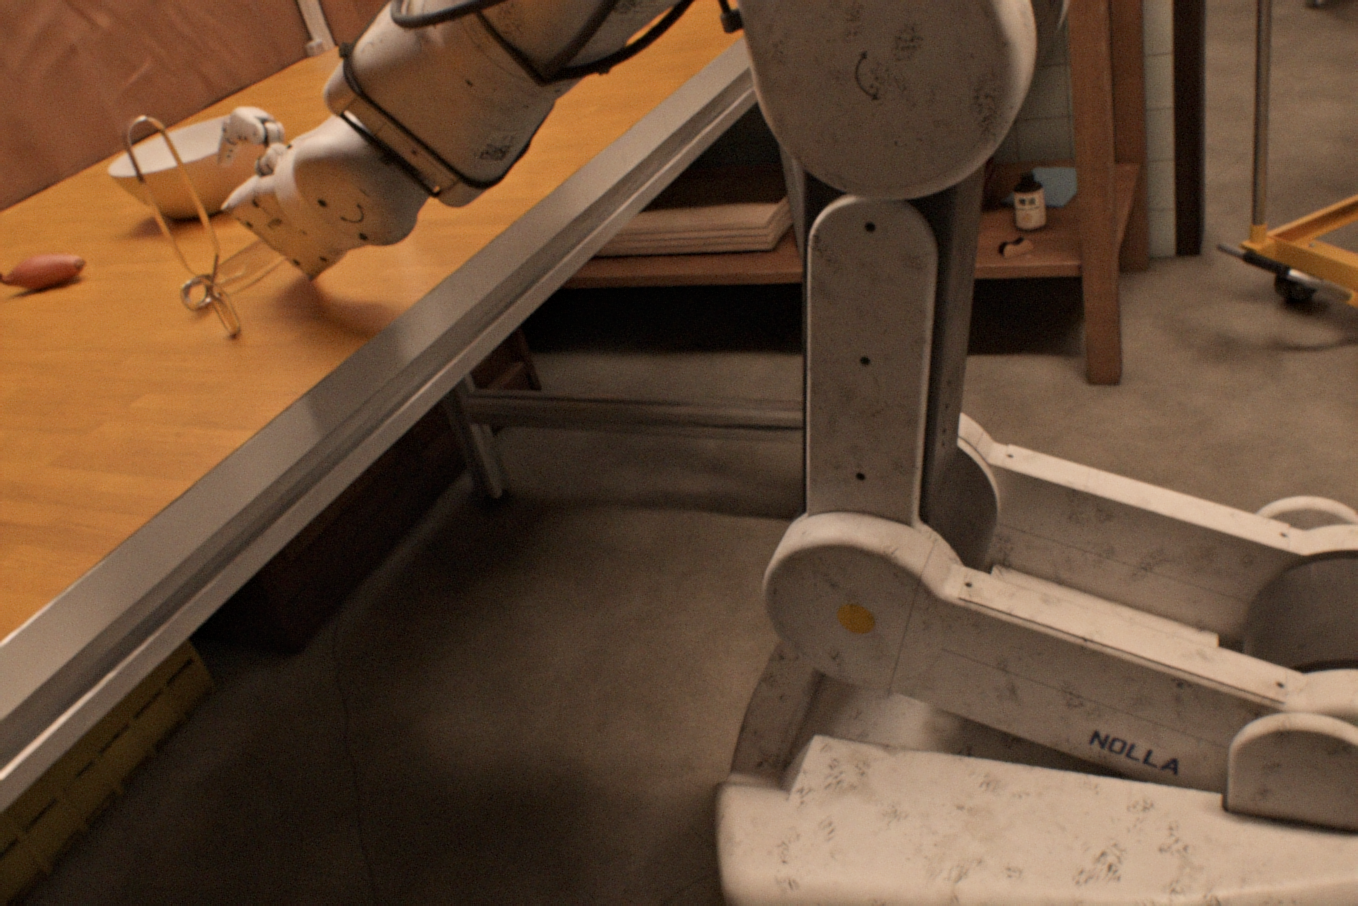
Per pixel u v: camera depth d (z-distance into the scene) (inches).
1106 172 70.69
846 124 26.87
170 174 42.17
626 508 79.44
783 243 88.31
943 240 29.50
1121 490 37.78
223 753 67.75
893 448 33.18
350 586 78.38
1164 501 37.49
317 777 64.29
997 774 35.62
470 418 79.13
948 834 34.23
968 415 79.43
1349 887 30.28
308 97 58.73
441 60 21.78
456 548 80.08
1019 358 84.05
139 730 67.65
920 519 34.84
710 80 46.80
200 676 71.59
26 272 40.75
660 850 54.87
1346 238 87.71
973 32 24.64
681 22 53.76
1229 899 30.72
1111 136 70.48
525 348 94.50
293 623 73.45
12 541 25.91
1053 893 31.92
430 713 66.57
